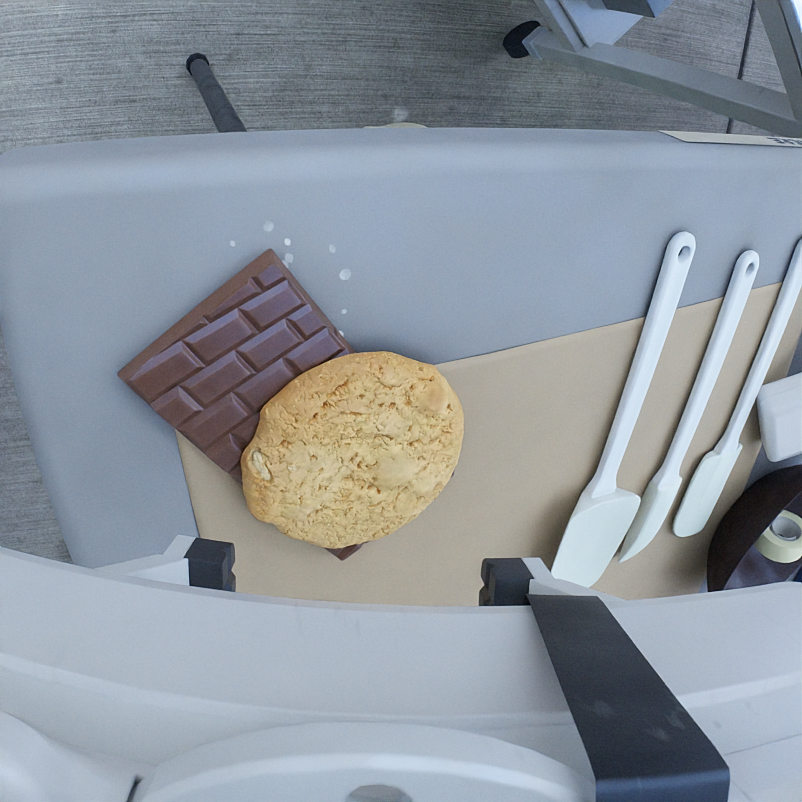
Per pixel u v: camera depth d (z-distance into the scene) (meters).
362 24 0.942
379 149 0.248
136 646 0.076
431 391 0.276
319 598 0.320
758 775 0.060
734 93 0.700
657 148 0.324
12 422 0.860
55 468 0.217
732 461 0.479
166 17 0.787
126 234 0.203
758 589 0.122
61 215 0.188
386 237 0.259
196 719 0.066
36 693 0.059
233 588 0.144
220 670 0.076
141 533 0.248
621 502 0.399
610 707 0.067
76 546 0.234
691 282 0.372
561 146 0.293
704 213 0.354
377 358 0.264
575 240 0.312
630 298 0.349
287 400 0.246
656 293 0.352
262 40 0.874
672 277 0.350
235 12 0.836
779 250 0.411
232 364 0.235
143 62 0.794
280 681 0.077
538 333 0.324
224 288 0.228
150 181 0.202
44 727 0.053
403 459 0.281
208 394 0.235
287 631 0.092
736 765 0.063
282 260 0.239
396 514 0.296
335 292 0.256
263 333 0.239
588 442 0.382
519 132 0.301
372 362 0.261
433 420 0.285
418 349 0.289
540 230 0.298
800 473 0.505
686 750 0.056
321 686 0.078
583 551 0.409
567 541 0.387
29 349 0.196
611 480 0.395
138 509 0.243
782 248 0.412
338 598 0.328
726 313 0.392
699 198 0.347
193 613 0.090
